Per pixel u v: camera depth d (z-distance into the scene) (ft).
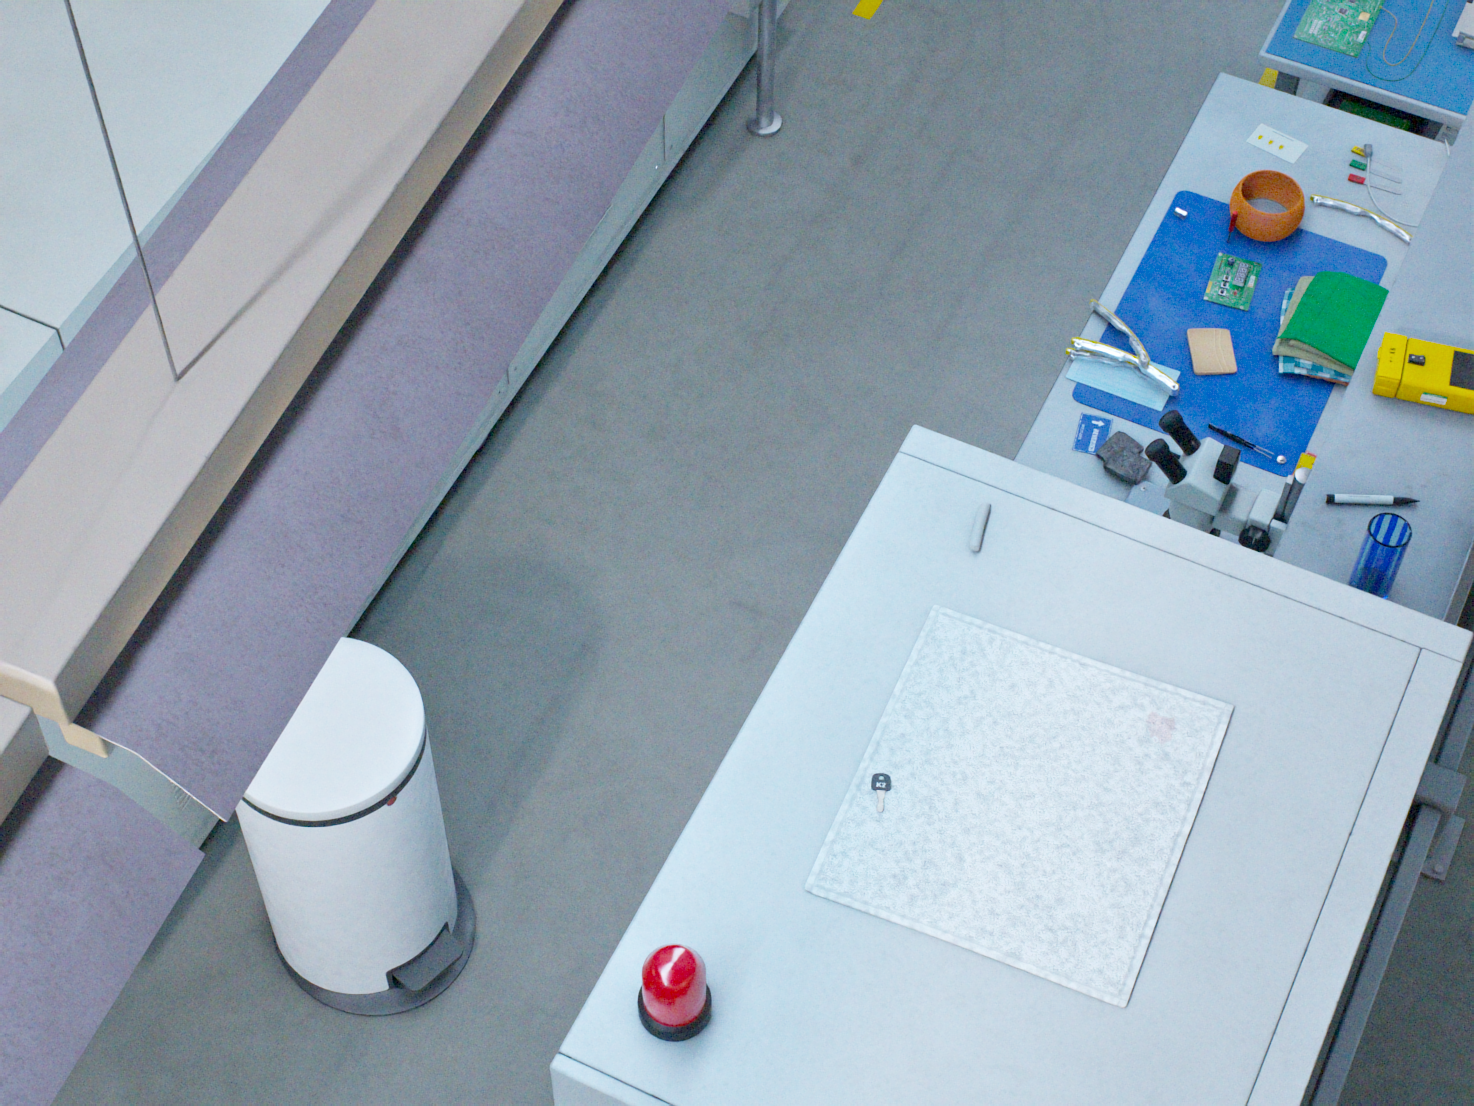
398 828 13.505
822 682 9.470
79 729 5.349
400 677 13.496
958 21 19.977
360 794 13.066
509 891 15.264
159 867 5.216
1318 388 13.834
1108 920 8.850
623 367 17.791
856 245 18.506
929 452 10.141
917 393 17.648
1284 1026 8.620
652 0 6.719
